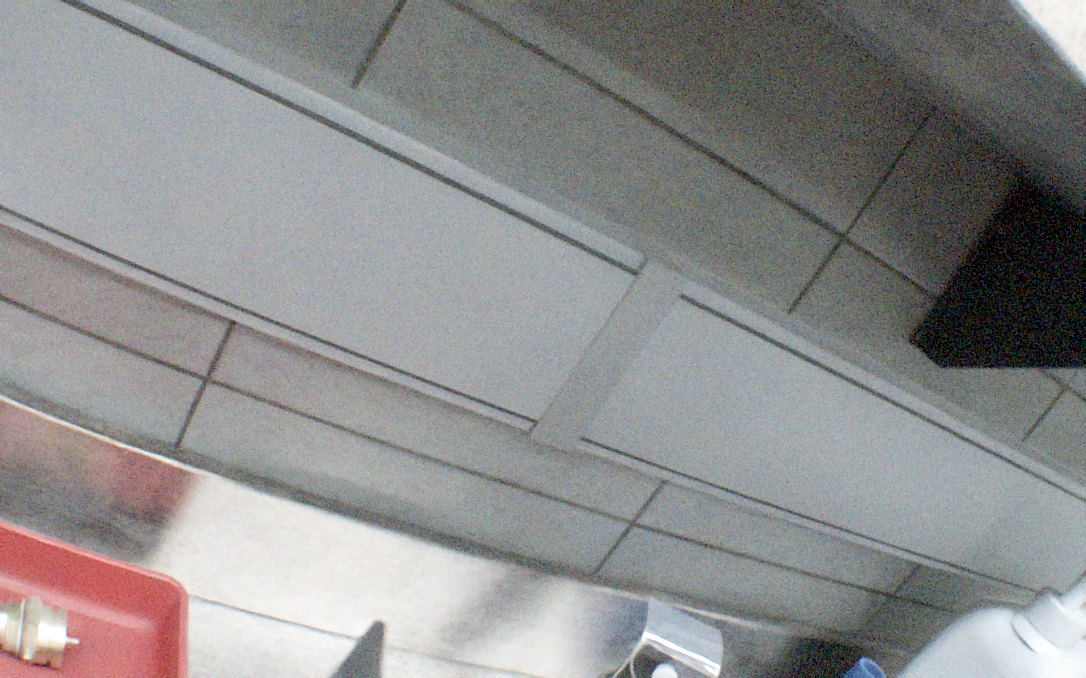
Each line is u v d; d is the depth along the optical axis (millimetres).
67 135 290
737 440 460
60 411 363
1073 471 640
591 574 517
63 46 274
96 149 296
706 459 460
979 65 273
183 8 311
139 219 314
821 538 576
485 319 381
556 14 360
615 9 367
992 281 485
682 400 436
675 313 409
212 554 419
